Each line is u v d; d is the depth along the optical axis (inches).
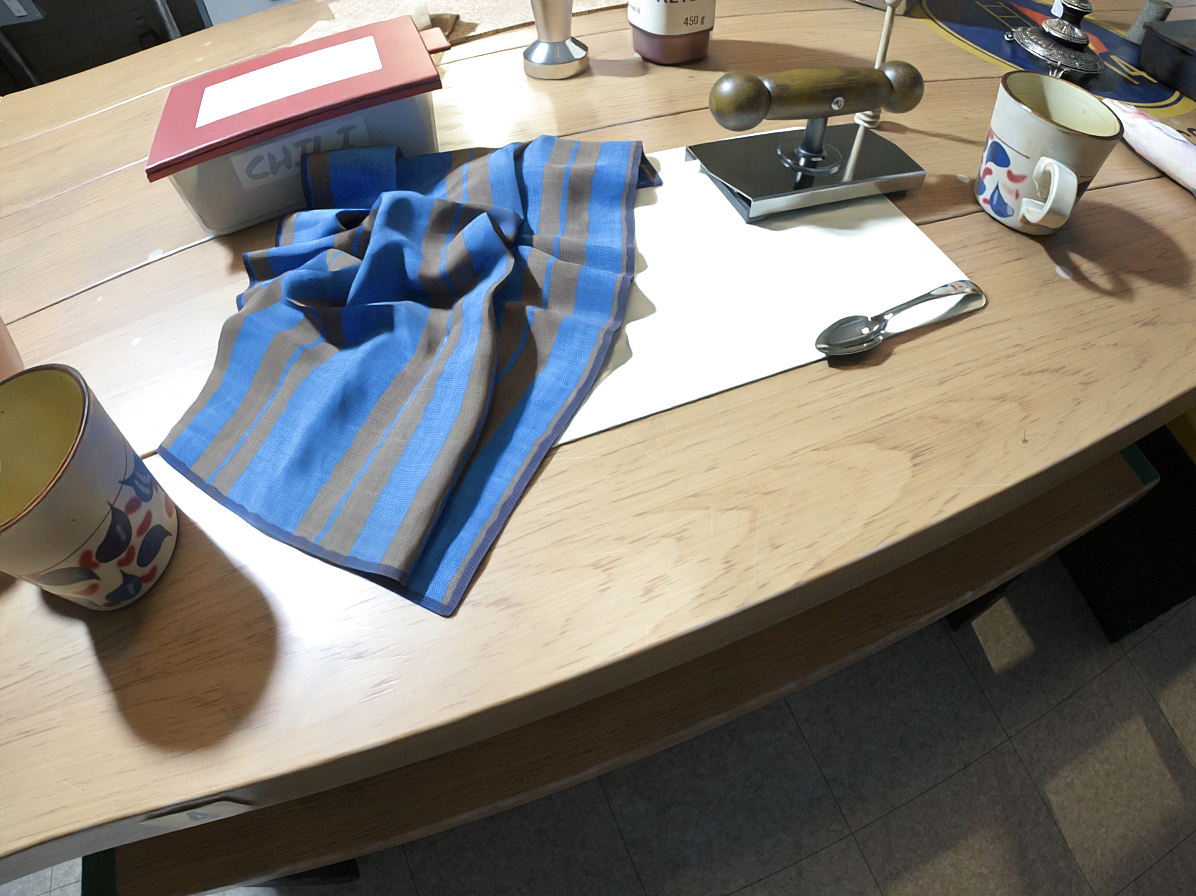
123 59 25.75
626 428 12.18
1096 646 38.35
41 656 9.48
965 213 16.15
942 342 13.38
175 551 10.76
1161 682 36.46
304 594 10.36
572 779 19.70
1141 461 25.87
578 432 12.06
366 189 15.55
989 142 14.98
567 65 19.85
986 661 38.39
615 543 10.87
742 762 35.72
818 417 12.27
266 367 12.51
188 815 8.80
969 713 36.59
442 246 14.06
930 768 34.90
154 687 9.33
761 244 15.04
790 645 21.98
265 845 18.03
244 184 14.91
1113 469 25.69
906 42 22.90
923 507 11.15
